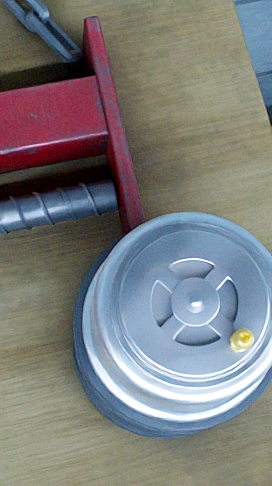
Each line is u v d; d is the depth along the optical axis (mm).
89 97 472
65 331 477
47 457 462
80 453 464
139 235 375
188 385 359
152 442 468
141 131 505
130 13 521
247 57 520
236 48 521
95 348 400
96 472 462
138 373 362
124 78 512
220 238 370
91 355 401
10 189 493
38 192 493
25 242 487
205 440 470
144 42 518
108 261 372
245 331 353
